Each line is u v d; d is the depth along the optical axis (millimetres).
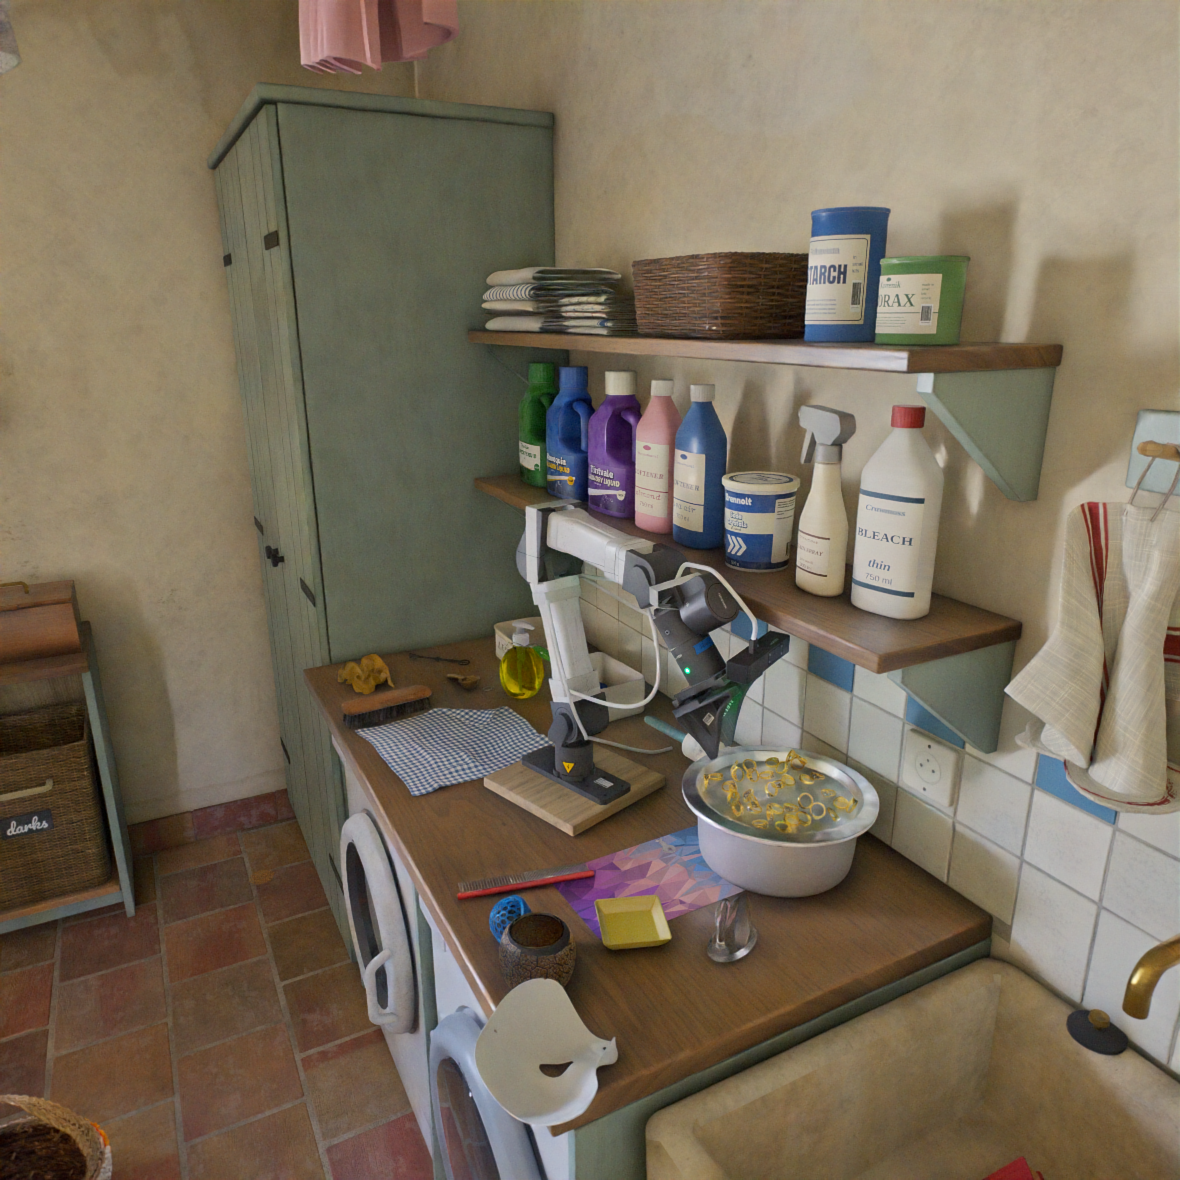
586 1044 949
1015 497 1009
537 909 1174
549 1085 903
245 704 2888
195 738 2842
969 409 930
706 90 1449
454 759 1565
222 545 2727
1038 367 958
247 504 2730
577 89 1815
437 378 1950
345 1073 2022
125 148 2354
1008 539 1064
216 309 2552
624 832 1347
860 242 1023
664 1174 882
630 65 1633
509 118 1866
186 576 2702
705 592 1118
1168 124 844
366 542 1972
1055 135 943
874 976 1067
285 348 1842
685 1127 904
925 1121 1097
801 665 1425
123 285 2432
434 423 1974
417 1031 1732
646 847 1307
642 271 1300
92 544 2561
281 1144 1850
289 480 2036
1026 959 1116
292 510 2059
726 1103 933
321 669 1972
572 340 1486
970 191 1043
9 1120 1909
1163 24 836
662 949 1099
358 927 1987
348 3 851
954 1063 1097
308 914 2558
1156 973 779
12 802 2335
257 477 2542
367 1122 1899
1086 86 907
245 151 1934
